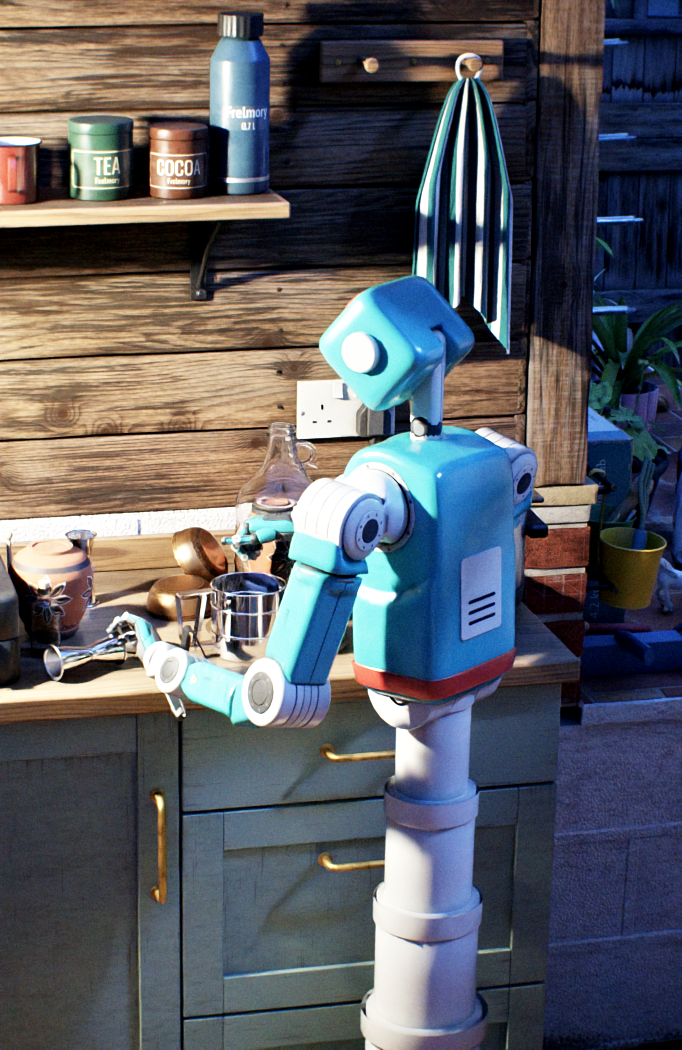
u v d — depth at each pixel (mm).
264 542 3325
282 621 3047
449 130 3700
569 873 4178
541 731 3519
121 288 3702
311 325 3788
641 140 7390
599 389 4793
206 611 3607
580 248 3856
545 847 3574
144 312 3721
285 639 3041
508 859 3574
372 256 3780
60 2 3559
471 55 3677
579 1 3742
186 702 3353
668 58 7363
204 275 3694
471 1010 3296
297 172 3716
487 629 3135
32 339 3691
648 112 7370
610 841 4180
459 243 3741
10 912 3413
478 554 3096
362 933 3552
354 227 3761
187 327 3743
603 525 4197
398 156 3746
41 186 3631
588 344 3904
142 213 3483
